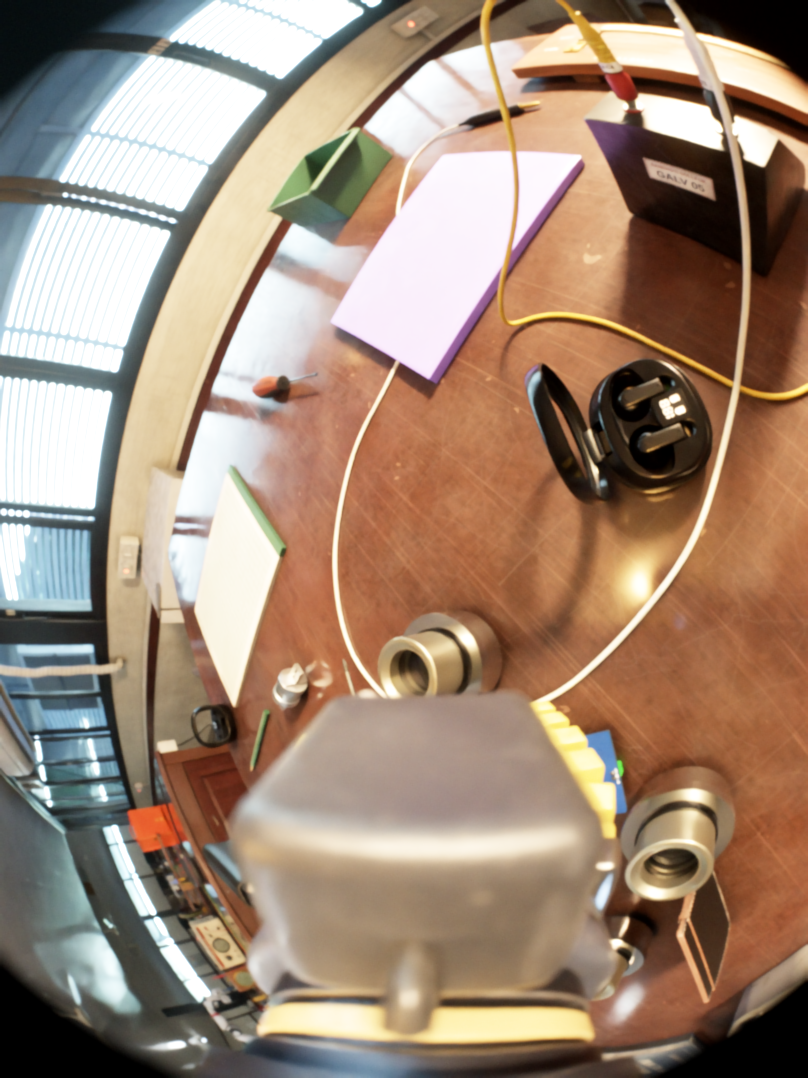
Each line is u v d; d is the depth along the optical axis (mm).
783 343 103
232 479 475
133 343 917
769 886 62
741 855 88
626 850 116
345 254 353
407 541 264
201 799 1157
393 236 284
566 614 186
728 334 125
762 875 70
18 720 1261
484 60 216
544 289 198
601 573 175
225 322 1079
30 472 1584
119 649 1652
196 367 1133
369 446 297
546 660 191
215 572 505
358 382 313
